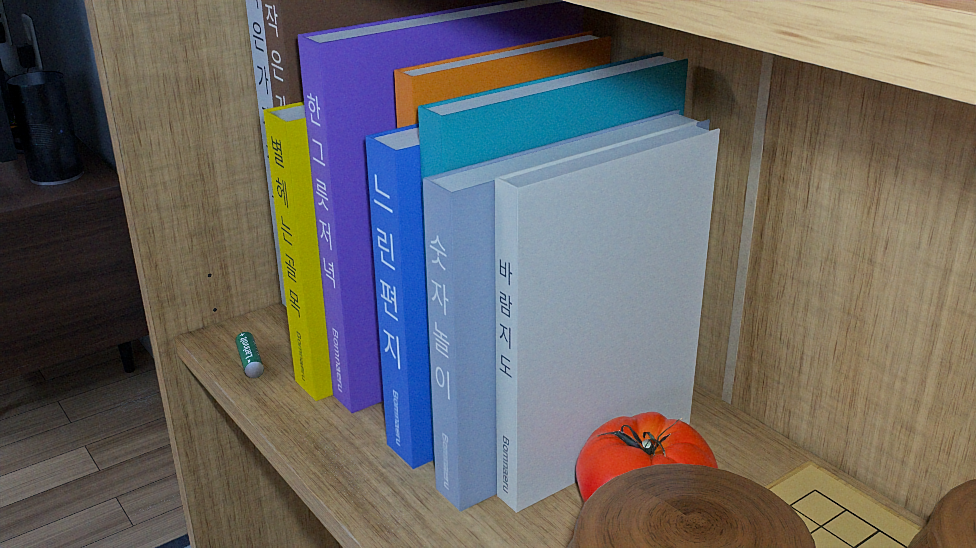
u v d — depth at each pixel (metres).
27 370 1.940
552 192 0.518
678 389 0.655
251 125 0.766
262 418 0.690
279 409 0.700
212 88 0.736
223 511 0.889
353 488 0.622
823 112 0.571
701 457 0.561
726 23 0.247
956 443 0.561
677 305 0.620
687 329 0.636
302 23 0.656
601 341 0.588
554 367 0.571
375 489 0.621
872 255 0.572
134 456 1.880
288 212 0.649
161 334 0.786
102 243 1.936
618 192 0.548
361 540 0.580
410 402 0.614
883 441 0.603
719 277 0.677
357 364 0.680
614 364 0.603
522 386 0.560
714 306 0.689
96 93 1.994
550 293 0.545
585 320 0.572
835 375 0.619
